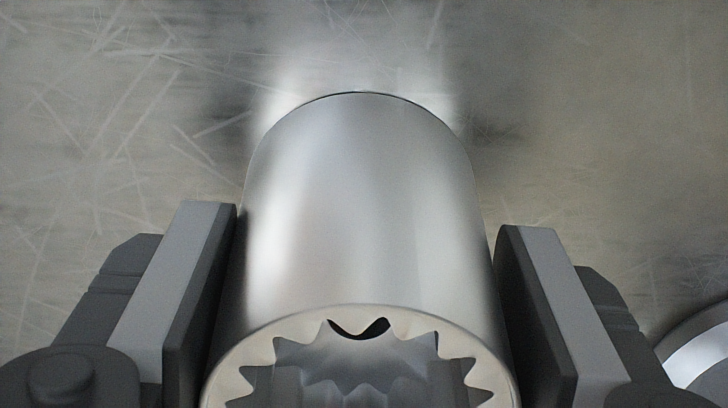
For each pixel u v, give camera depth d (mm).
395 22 110
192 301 83
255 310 84
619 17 110
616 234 131
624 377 78
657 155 123
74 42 111
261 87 115
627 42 112
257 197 104
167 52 112
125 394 67
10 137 119
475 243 98
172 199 126
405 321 82
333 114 111
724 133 121
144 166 123
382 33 111
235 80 114
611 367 79
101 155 121
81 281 135
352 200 94
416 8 109
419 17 109
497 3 109
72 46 111
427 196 98
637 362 88
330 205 93
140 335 77
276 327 82
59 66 113
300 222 92
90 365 68
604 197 127
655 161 123
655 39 112
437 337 85
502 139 121
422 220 93
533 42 112
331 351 107
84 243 131
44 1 108
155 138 120
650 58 114
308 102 117
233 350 83
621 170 124
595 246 133
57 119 118
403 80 115
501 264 108
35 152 121
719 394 135
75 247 131
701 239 132
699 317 140
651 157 123
